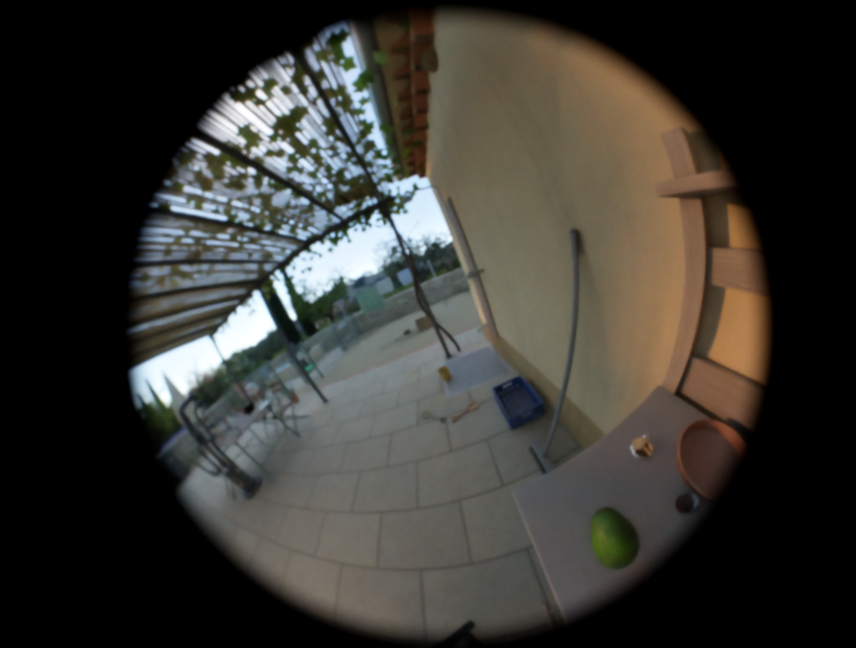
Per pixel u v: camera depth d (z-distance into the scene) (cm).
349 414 207.4
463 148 75.3
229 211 61.0
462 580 33.1
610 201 27.0
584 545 9.9
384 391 237.0
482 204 95.9
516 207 67.1
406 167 162.8
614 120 12.5
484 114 43.2
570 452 81.0
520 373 167.0
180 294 59.6
